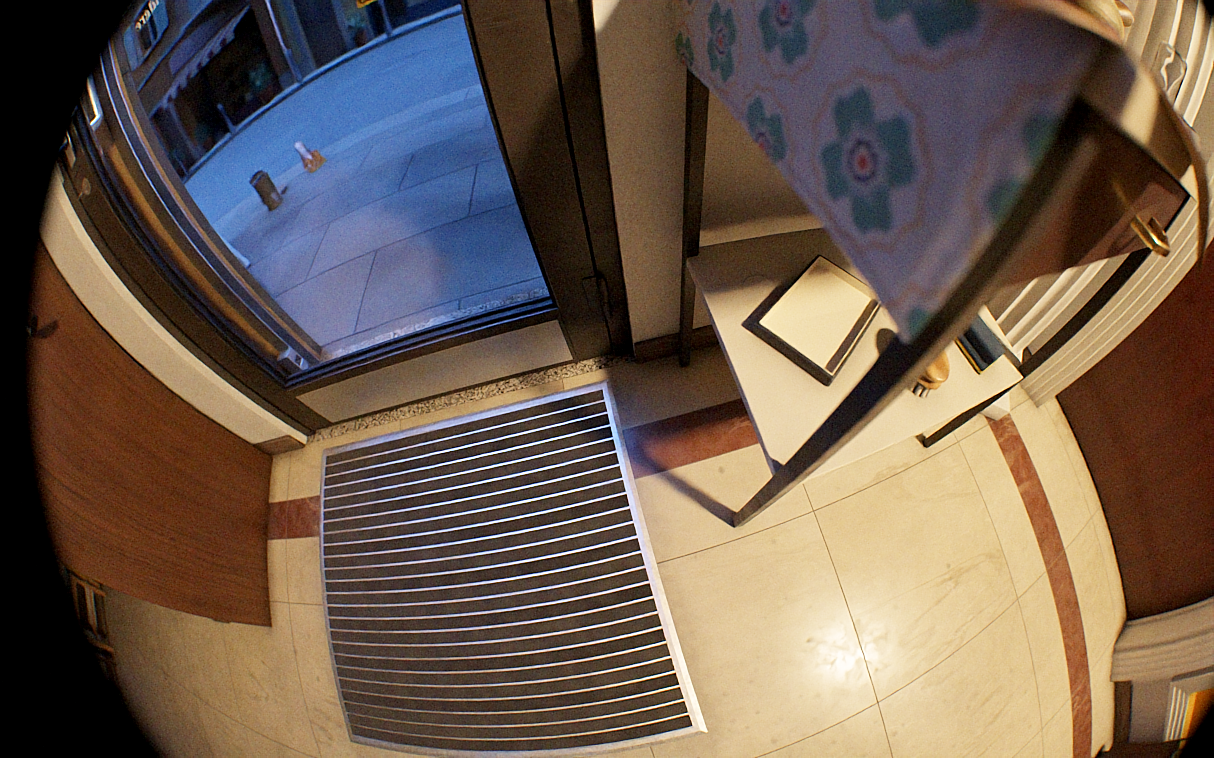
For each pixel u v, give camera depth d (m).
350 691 0.472
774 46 0.173
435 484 0.747
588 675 0.567
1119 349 0.569
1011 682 0.457
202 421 0.492
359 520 0.689
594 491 0.752
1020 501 0.690
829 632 0.599
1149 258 0.366
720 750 0.486
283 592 0.562
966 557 0.642
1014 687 0.447
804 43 0.149
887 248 0.151
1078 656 0.425
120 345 0.225
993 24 0.060
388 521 0.696
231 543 0.485
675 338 0.858
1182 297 0.328
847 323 0.528
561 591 0.648
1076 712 0.323
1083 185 0.083
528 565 0.671
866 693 0.522
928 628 0.575
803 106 0.173
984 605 0.577
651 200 0.548
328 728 0.397
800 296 0.552
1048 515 0.657
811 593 0.642
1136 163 0.074
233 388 0.536
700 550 0.695
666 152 0.484
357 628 0.558
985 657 0.511
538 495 0.745
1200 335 0.280
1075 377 0.665
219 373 0.485
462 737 0.467
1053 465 0.725
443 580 0.642
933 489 0.732
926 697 0.493
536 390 0.873
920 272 0.136
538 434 0.813
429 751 0.434
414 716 0.474
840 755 0.454
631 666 0.578
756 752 0.479
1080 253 0.137
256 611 0.473
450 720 0.485
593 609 0.632
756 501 0.522
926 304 0.137
